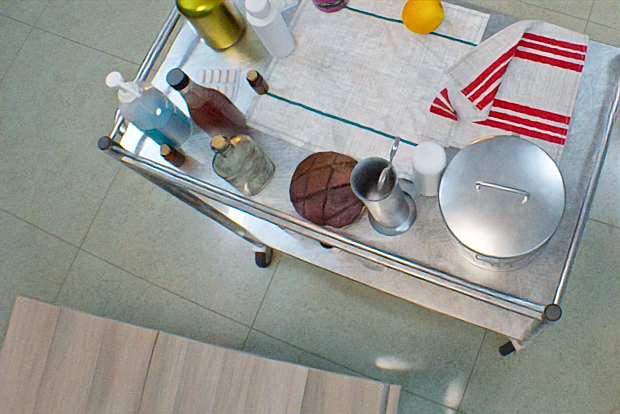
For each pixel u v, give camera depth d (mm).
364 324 1768
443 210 869
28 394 1282
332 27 1140
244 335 1768
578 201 1004
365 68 1106
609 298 1763
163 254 1865
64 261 1866
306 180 988
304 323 1775
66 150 2007
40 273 1854
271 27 1024
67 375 1297
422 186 943
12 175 1982
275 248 1619
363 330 1762
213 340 1765
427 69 1101
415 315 1772
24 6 2235
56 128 2039
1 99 2092
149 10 2194
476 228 854
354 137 1061
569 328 1738
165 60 1134
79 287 1834
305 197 983
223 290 1819
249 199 987
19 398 1278
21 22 2209
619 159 1914
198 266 1848
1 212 1934
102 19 2191
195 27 1065
